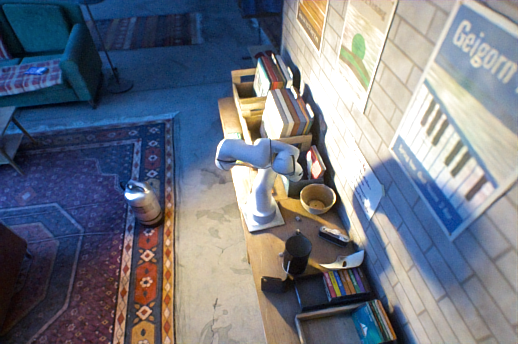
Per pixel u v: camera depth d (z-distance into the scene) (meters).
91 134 3.159
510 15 0.578
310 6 1.534
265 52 3.798
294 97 1.762
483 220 0.715
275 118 1.720
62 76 3.128
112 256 2.265
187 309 2.011
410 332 1.112
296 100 1.745
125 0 5.521
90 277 2.165
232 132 2.064
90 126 3.242
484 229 0.716
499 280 0.699
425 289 0.981
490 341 0.754
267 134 1.874
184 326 1.944
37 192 2.678
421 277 0.991
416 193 0.947
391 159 1.053
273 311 1.312
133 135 3.131
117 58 4.169
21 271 2.207
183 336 1.906
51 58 3.382
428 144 0.852
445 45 0.736
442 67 0.756
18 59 3.394
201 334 1.911
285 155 1.247
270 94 1.791
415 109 0.881
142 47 4.346
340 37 1.278
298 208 1.653
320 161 1.627
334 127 1.500
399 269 1.117
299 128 1.651
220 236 2.357
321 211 1.544
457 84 0.720
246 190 1.742
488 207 0.696
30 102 3.257
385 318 1.158
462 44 0.688
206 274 2.163
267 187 1.404
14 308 2.039
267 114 1.860
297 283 1.384
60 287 2.123
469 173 0.728
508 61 0.592
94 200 2.606
